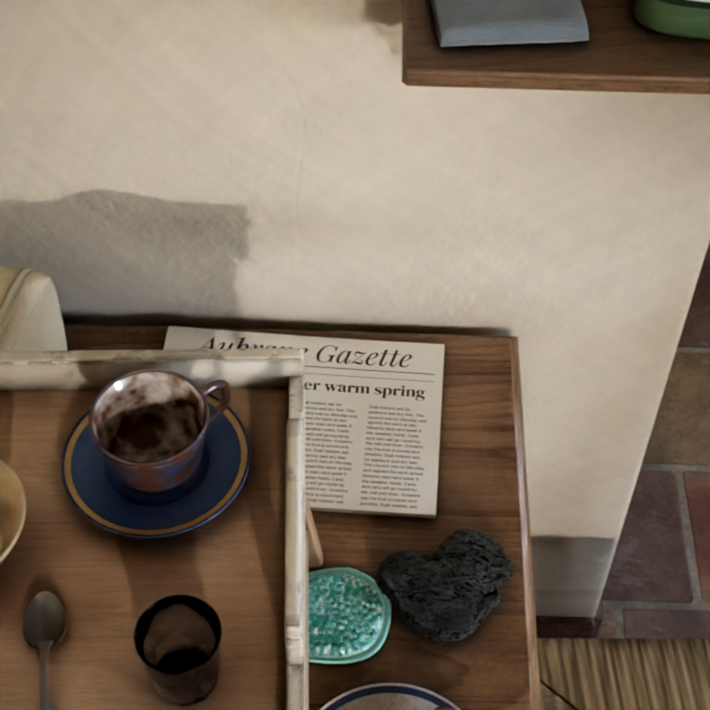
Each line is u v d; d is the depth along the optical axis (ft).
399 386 4.522
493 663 3.912
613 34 3.396
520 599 4.046
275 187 4.275
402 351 4.615
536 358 4.902
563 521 5.734
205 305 4.717
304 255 4.512
